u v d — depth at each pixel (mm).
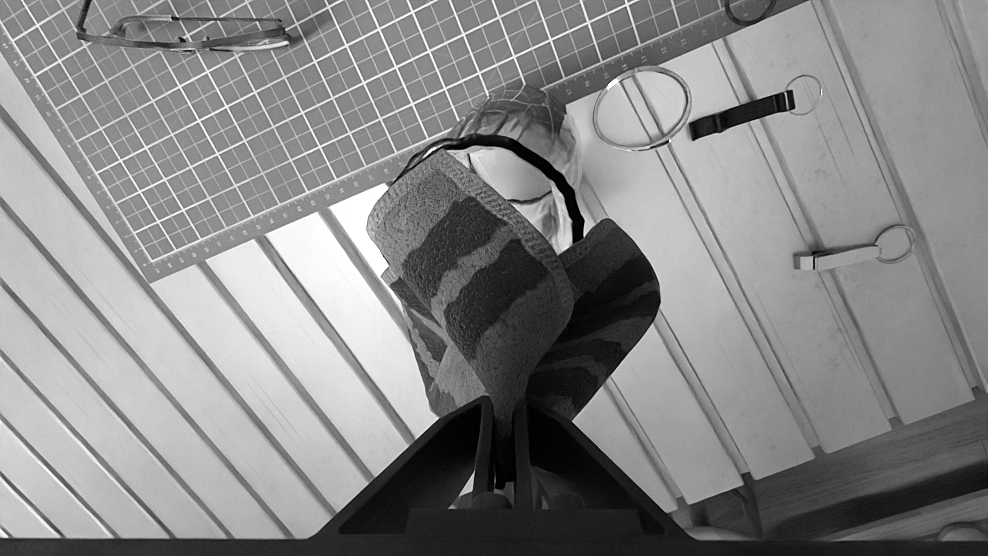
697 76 329
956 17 306
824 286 363
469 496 452
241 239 400
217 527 510
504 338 101
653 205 358
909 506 1322
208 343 438
